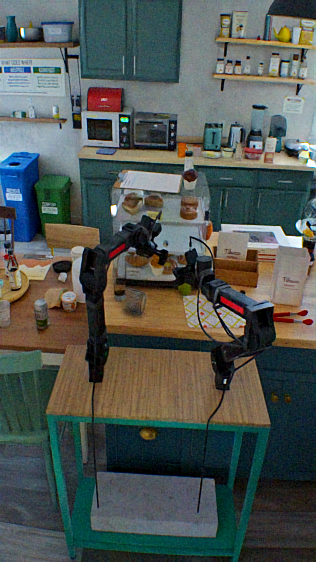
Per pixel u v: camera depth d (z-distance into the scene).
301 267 1.719
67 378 1.470
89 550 1.810
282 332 1.647
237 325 1.665
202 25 3.740
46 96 4.105
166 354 1.591
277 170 3.711
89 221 4.035
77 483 2.088
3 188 3.993
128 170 1.923
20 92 4.093
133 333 1.657
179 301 1.798
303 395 1.780
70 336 1.863
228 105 4.036
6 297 2.052
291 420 1.850
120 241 1.357
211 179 3.762
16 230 4.205
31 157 4.220
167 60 3.603
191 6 3.675
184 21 3.735
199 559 1.796
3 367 1.512
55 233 2.702
